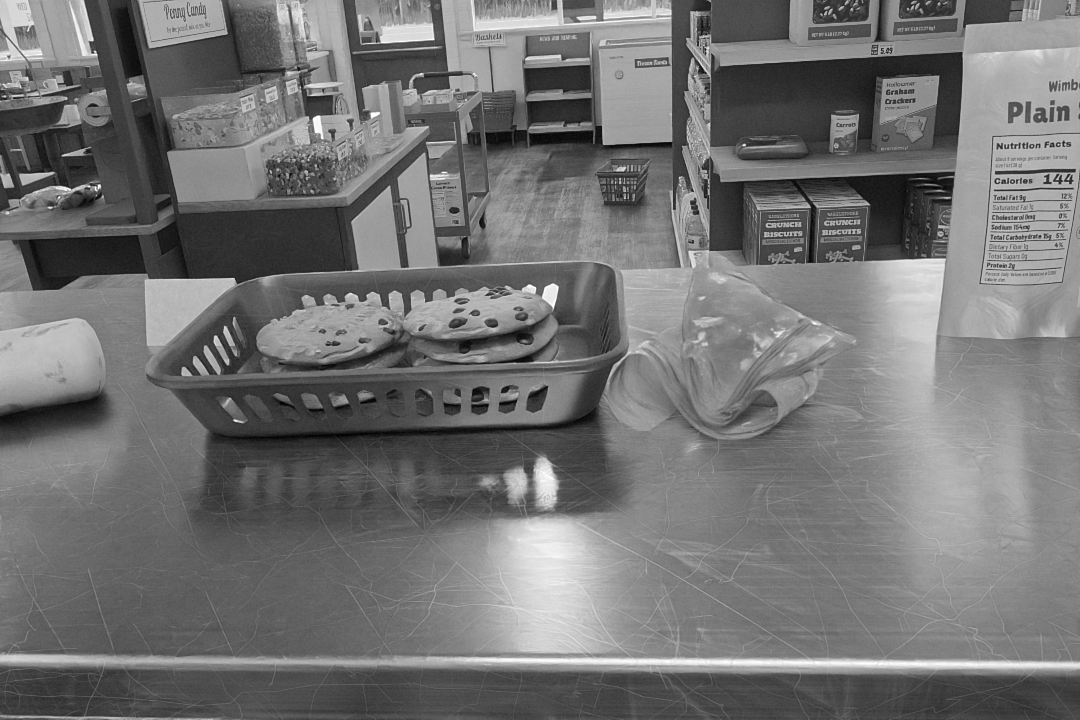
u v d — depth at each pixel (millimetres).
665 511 422
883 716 331
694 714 338
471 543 408
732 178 2474
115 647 359
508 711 346
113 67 2519
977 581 361
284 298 641
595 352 584
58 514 454
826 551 386
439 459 481
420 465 476
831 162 2458
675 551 393
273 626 364
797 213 2468
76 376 554
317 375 475
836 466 448
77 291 800
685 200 5060
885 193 2780
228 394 490
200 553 415
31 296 795
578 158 7585
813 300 662
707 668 331
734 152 2571
